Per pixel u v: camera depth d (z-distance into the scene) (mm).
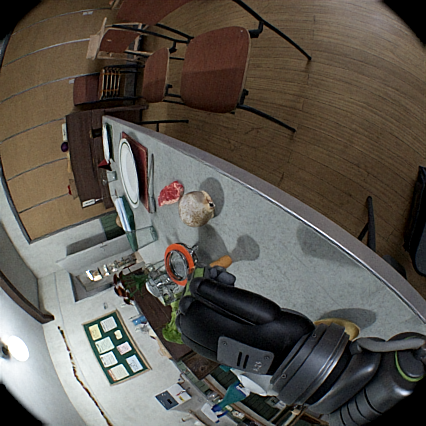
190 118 1374
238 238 257
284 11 416
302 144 764
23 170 1414
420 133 239
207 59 505
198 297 112
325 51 435
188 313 114
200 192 271
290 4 354
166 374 1643
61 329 1628
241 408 1011
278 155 896
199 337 105
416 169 316
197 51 520
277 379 60
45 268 2266
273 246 209
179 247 308
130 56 1693
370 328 107
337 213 719
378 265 116
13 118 892
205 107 619
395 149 387
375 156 484
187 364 308
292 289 200
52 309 1832
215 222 289
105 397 999
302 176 824
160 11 287
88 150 1864
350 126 535
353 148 562
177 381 1576
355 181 602
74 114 1456
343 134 578
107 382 1243
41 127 1377
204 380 1398
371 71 314
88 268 2982
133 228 846
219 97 540
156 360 1804
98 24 947
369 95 391
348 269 134
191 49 536
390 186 457
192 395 1409
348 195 649
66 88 1353
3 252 1147
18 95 762
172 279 327
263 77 765
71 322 1829
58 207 2171
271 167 958
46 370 725
